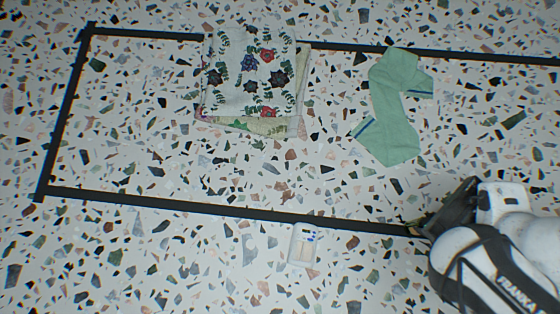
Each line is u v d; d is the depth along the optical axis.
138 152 0.848
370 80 0.898
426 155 0.841
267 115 0.833
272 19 0.957
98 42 0.940
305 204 0.809
